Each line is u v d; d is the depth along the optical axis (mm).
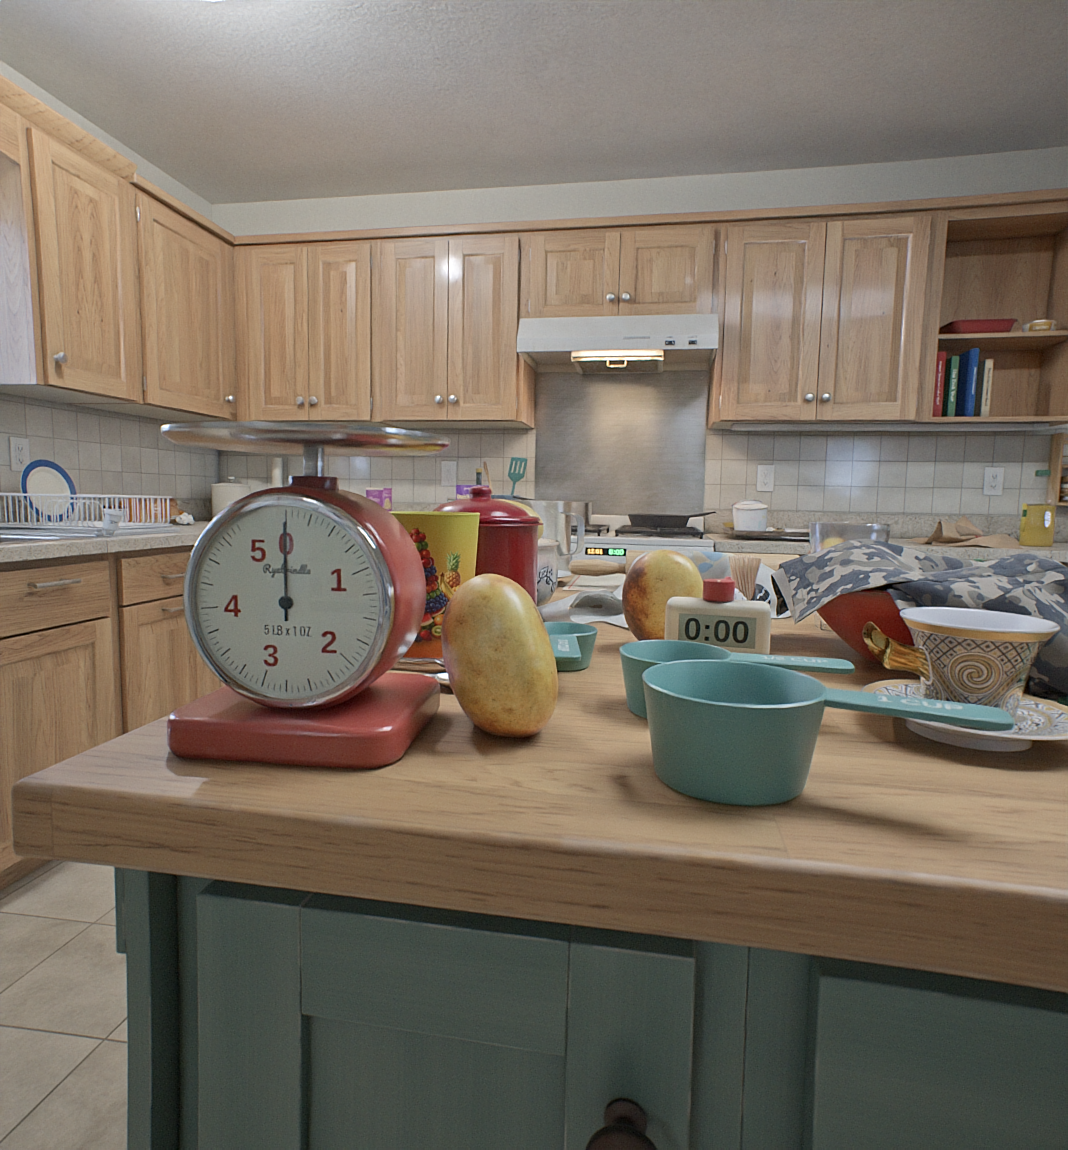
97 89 2459
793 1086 329
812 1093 310
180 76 2361
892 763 378
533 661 382
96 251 2301
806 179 2900
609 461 3138
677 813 313
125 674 2109
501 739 406
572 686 524
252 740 358
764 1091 332
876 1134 303
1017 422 2610
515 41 2133
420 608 411
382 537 371
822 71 2259
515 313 2842
